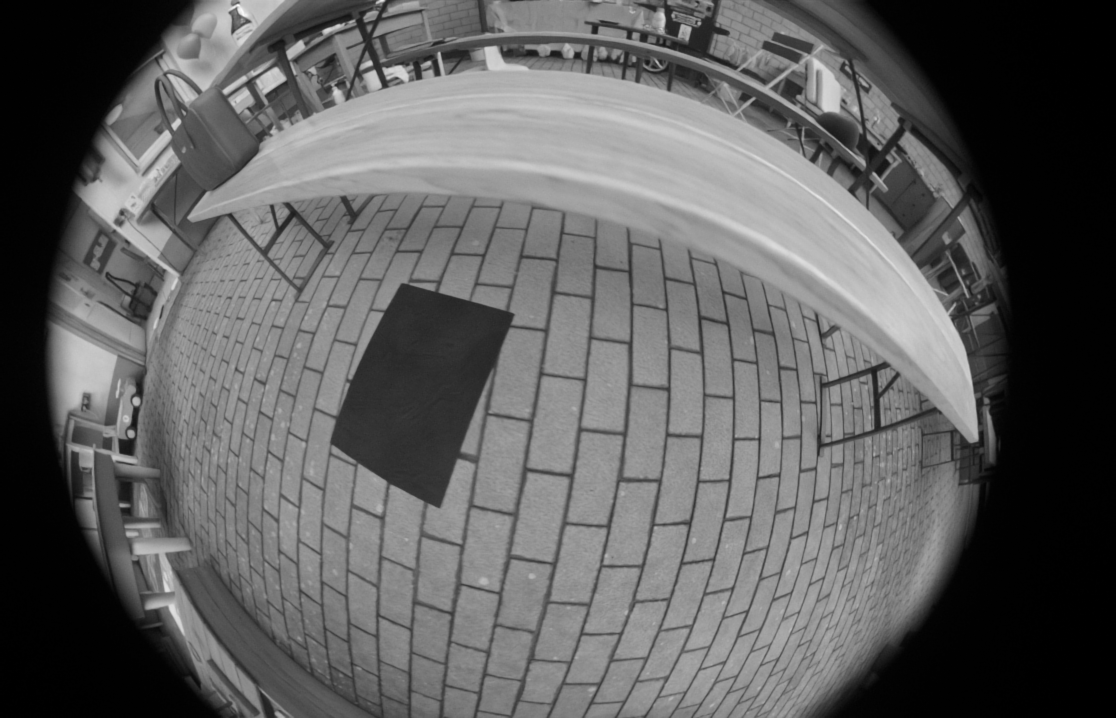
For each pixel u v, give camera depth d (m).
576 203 0.125
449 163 0.120
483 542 0.440
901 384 0.415
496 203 0.750
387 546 0.432
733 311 0.590
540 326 0.597
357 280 0.681
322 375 0.583
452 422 0.530
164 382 0.614
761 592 0.309
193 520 0.358
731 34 0.962
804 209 0.107
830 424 0.445
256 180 0.179
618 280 0.631
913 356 0.060
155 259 0.691
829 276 0.086
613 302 0.610
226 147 0.181
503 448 0.510
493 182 0.127
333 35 0.442
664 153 0.118
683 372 0.543
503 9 1.228
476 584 0.403
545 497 0.471
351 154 0.142
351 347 0.605
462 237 0.705
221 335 0.671
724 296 0.608
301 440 0.519
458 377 0.564
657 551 0.409
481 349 0.583
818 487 0.387
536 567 0.416
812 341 0.542
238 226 0.368
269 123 1.256
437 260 0.681
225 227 1.078
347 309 0.646
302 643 0.261
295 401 0.557
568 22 1.301
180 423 0.523
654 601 0.361
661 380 0.540
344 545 0.424
